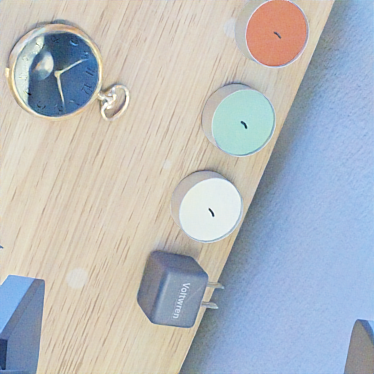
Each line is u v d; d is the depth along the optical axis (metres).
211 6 0.466
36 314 0.161
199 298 0.484
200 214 0.489
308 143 0.511
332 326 0.442
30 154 0.454
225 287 0.549
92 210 0.476
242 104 0.477
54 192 0.465
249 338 0.507
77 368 0.503
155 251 0.495
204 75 0.477
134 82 0.463
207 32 0.470
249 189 0.509
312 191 0.493
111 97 0.452
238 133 0.482
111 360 0.510
